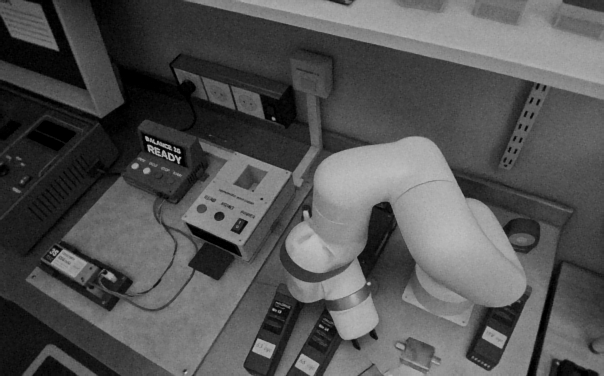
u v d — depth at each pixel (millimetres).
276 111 1034
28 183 966
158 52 1178
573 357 891
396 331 822
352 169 488
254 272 909
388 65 837
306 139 1121
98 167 1086
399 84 859
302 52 899
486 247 455
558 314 948
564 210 878
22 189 957
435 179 472
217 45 1037
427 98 853
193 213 901
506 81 741
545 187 881
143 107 1275
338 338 778
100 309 891
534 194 910
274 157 1113
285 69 985
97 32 957
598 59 419
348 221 521
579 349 899
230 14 937
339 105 989
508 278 516
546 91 701
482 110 812
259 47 972
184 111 1248
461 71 770
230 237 858
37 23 1036
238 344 834
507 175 907
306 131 1094
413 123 922
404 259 909
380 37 482
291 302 814
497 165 899
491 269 478
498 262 480
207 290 894
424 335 813
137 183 1046
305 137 1116
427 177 474
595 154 762
